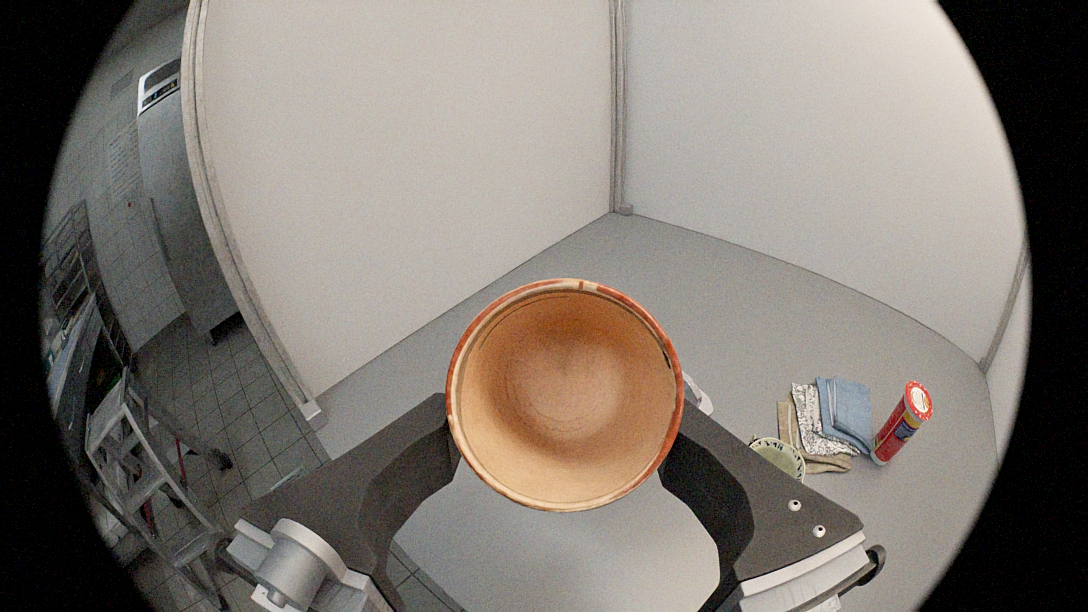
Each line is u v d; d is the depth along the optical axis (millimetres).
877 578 119
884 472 249
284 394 1445
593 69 689
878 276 536
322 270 406
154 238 1518
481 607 231
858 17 279
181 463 637
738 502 73
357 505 68
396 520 87
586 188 829
